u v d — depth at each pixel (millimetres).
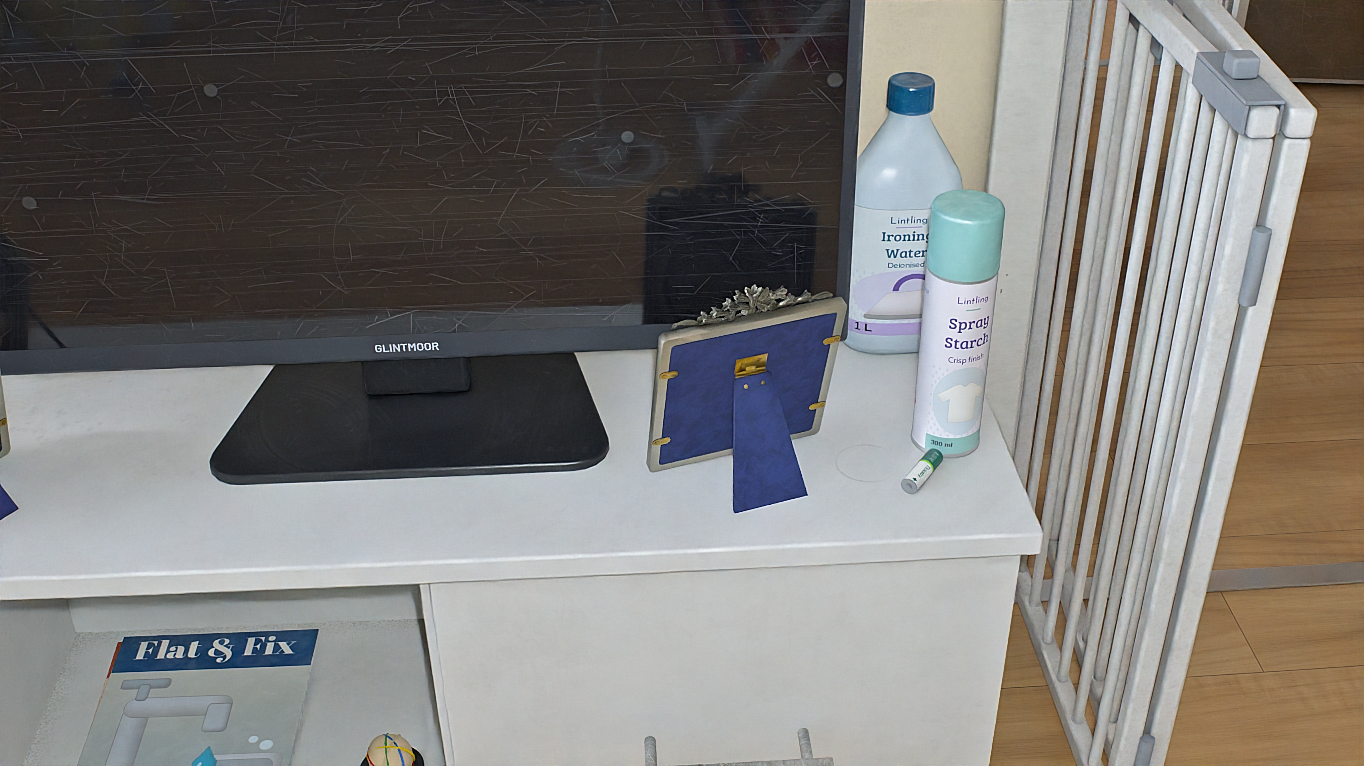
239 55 1064
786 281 1193
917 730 1234
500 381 1278
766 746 1233
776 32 1080
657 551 1099
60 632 1535
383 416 1234
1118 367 1307
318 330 1192
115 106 1078
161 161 1104
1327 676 1615
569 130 1112
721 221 1161
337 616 1592
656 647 1165
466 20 1061
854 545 1105
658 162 1130
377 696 1501
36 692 1464
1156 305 1206
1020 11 1288
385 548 1103
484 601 1129
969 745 1248
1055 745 1537
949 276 1107
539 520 1130
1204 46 1086
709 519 1129
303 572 1088
